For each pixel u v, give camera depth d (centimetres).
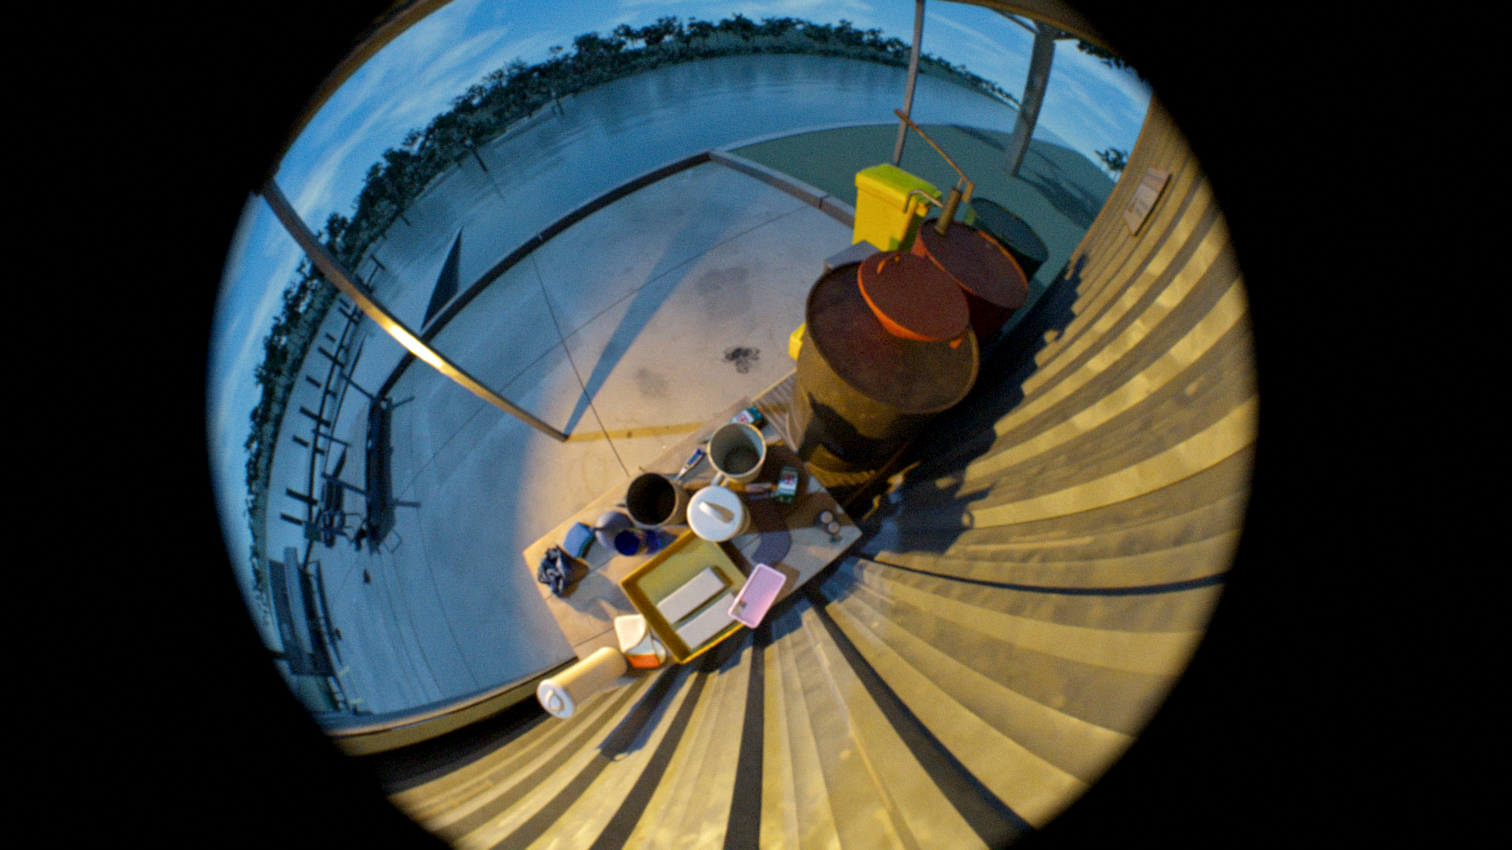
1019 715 6.4
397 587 139.0
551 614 140.1
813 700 29.3
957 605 25.5
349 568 138.8
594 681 47.2
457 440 199.8
